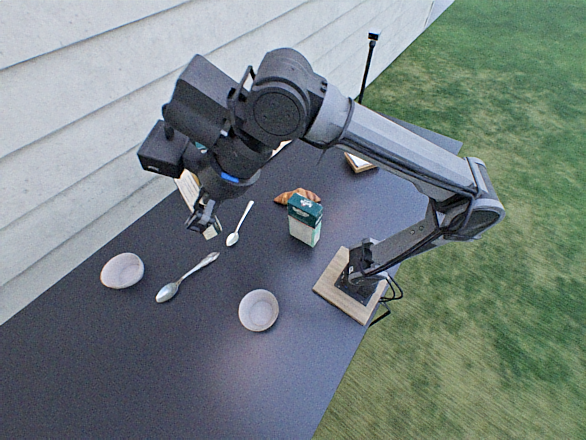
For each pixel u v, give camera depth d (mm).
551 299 1445
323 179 892
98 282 688
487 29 3521
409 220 790
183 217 806
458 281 1509
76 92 746
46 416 528
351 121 230
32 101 682
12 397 547
